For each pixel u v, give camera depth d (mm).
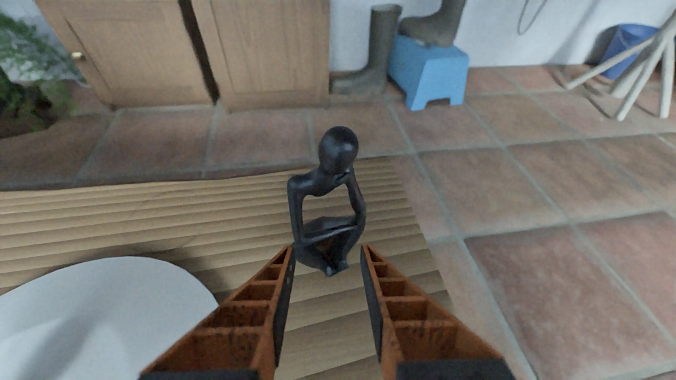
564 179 1086
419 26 1305
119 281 182
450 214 938
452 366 72
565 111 1436
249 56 1070
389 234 238
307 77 1175
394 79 1465
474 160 1133
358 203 170
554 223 938
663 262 857
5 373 138
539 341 685
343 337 182
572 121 1374
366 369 171
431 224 905
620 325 721
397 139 1198
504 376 70
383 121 1284
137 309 168
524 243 875
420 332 87
